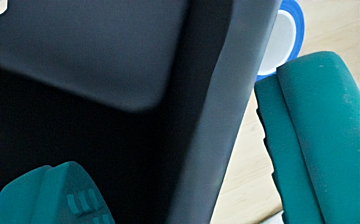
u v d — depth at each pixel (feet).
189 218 0.282
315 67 0.339
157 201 0.786
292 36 1.645
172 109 0.812
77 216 0.351
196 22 0.729
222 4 0.517
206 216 0.281
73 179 0.367
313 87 0.323
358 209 0.241
